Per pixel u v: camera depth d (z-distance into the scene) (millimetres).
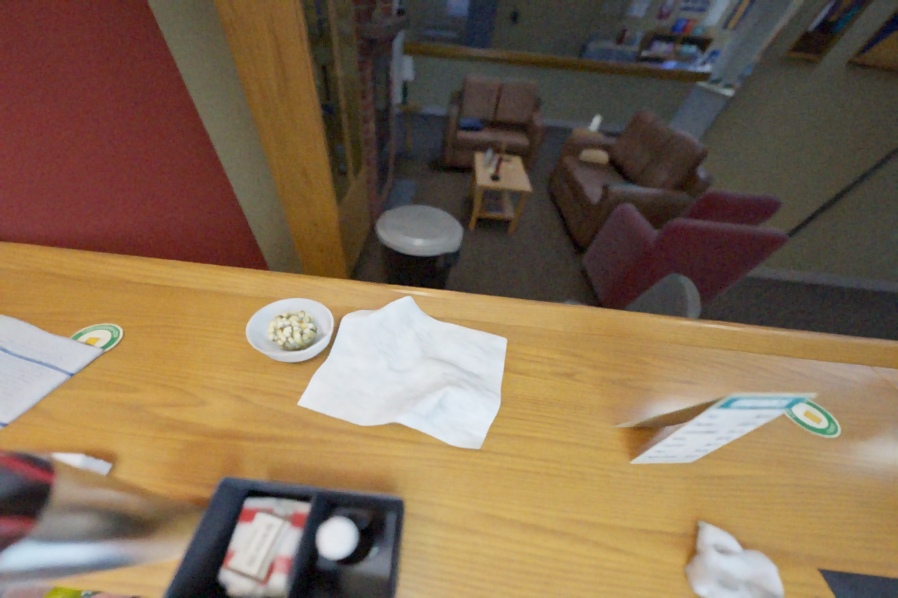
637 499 349
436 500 335
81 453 345
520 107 3551
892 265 2510
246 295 533
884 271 2563
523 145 3499
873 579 309
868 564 321
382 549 300
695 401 444
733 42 4614
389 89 2700
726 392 458
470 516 327
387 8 2298
